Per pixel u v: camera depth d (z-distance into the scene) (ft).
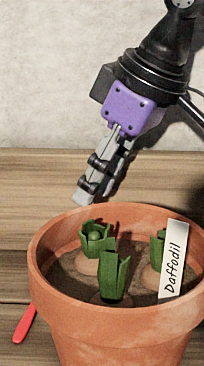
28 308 2.027
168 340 1.429
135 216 1.787
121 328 1.381
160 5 1.971
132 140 1.965
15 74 2.107
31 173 2.192
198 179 2.177
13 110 2.174
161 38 1.677
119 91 1.751
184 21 1.679
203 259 1.643
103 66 1.810
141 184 2.196
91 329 1.399
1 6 1.992
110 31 2.020
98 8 1.984
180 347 1.554
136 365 1.500
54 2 1.980
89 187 1.882
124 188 2.207
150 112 1.748
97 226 1.663
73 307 1.391
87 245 1.632
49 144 2.234
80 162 2.162
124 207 1.777
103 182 2.043
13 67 2.095
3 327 1.982
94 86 1.840
